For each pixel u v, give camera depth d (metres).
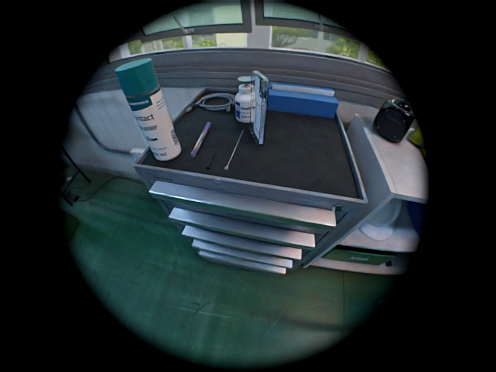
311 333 0.714
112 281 0.868
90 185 1.359
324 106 0.464
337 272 0.901
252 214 0.330
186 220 0.446
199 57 0.590
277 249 0.512
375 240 0.598
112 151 1.104
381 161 0.406
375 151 0.432
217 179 0.322
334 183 0.322
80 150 1.239
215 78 0.613
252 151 0.388
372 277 0.862
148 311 0.782
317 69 0.539
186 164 0.363
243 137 0.424
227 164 0.361
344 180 0.327
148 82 0.247
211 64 0.601
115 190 1.318
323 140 0.413
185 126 0.464
